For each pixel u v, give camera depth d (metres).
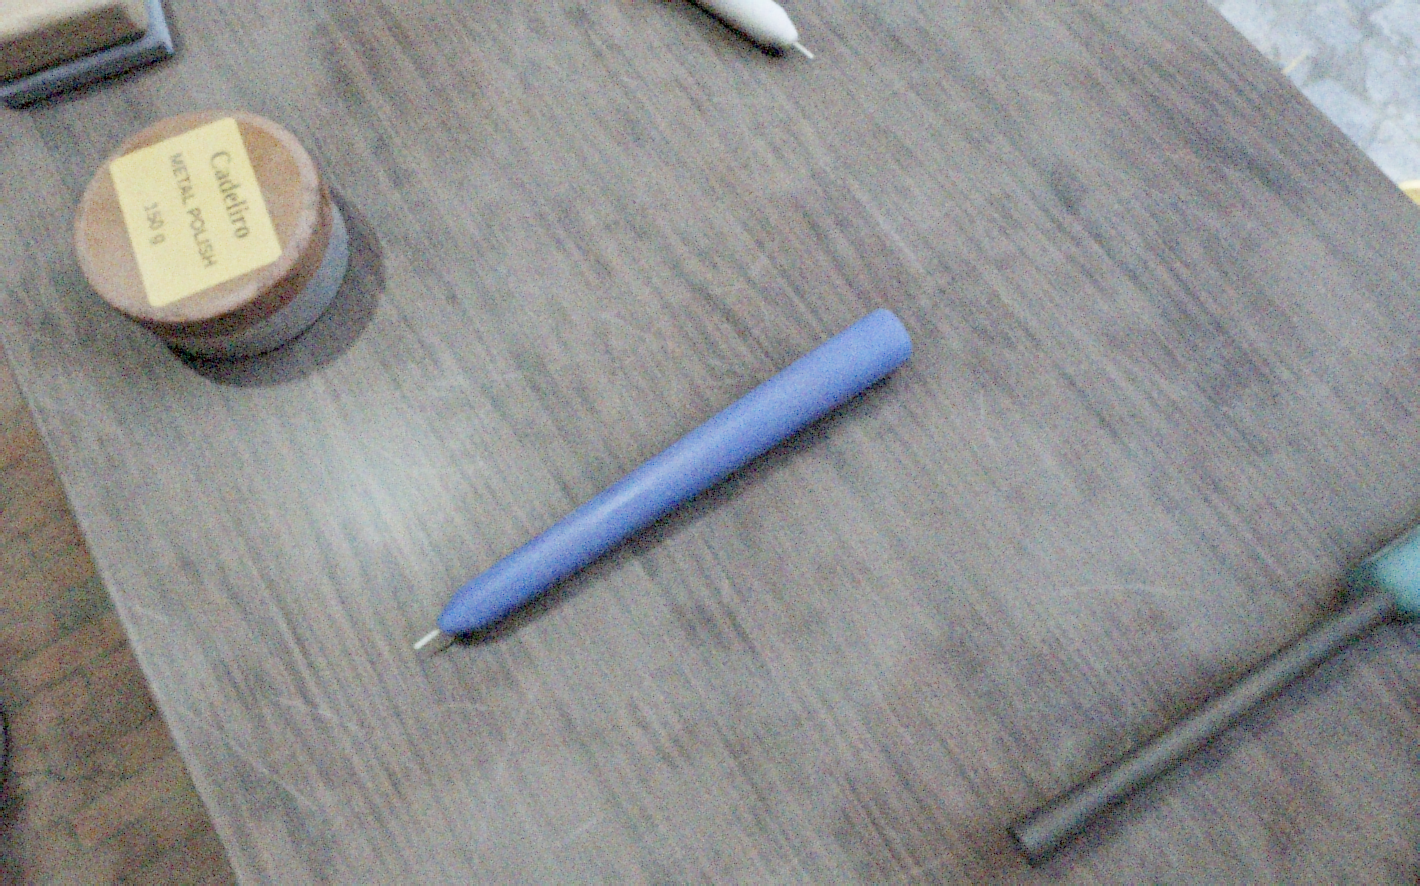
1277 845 0.280
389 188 0.354
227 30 0.379
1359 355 0.332
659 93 0.368
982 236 0.348
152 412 0.325
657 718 0.292
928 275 0.342
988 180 0.356
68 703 1.087
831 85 0.370
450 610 0.289
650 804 0.284
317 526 0.312
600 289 0.340
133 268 0.301
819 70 0.372
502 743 0.290
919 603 0.304
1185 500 0.315
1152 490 0.316
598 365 0.331
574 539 0.292
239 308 0.299
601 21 0.380
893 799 0.285
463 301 0.339
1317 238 0.348
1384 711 0.293
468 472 0.318
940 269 0.343
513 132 0.362
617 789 0.286
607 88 0.369
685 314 0.337
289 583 0.306
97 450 0.320
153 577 0.306
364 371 0.330
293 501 0.315
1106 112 0.366
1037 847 0.257
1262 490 0.316
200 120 0.320
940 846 0.280
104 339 0.334
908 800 0.285
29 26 0.341
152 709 1.085
